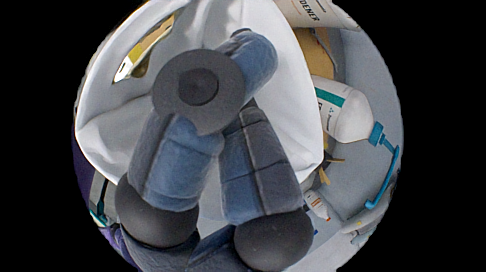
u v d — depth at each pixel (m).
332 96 0.142
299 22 0.112
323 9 0.054
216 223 0.920
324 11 0.056
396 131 0.127
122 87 0.064
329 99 0.146
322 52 0.210
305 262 0.452
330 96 0.145
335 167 0.544
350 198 0.459
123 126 0.074
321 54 0.213
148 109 0.109
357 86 0.254
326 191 0.712
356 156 0.372
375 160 0.262
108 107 0.054
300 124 0.112
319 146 0.126
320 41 0.188
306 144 0.130
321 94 0.158
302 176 0.151
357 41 0.144
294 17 0.105
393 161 0.057
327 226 0.593
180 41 0.066
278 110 0.117
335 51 0.218
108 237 0.087
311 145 0.128
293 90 0.082
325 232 0.566
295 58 0.060
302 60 0.061
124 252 0.057
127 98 0.082
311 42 0.189
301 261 0.473
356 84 0.254
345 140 0.143
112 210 1.283
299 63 0.062
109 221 1.262
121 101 0.071
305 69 0.066
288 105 0.101
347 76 0.274
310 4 0.061
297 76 0.070
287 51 0.058
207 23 0.064
